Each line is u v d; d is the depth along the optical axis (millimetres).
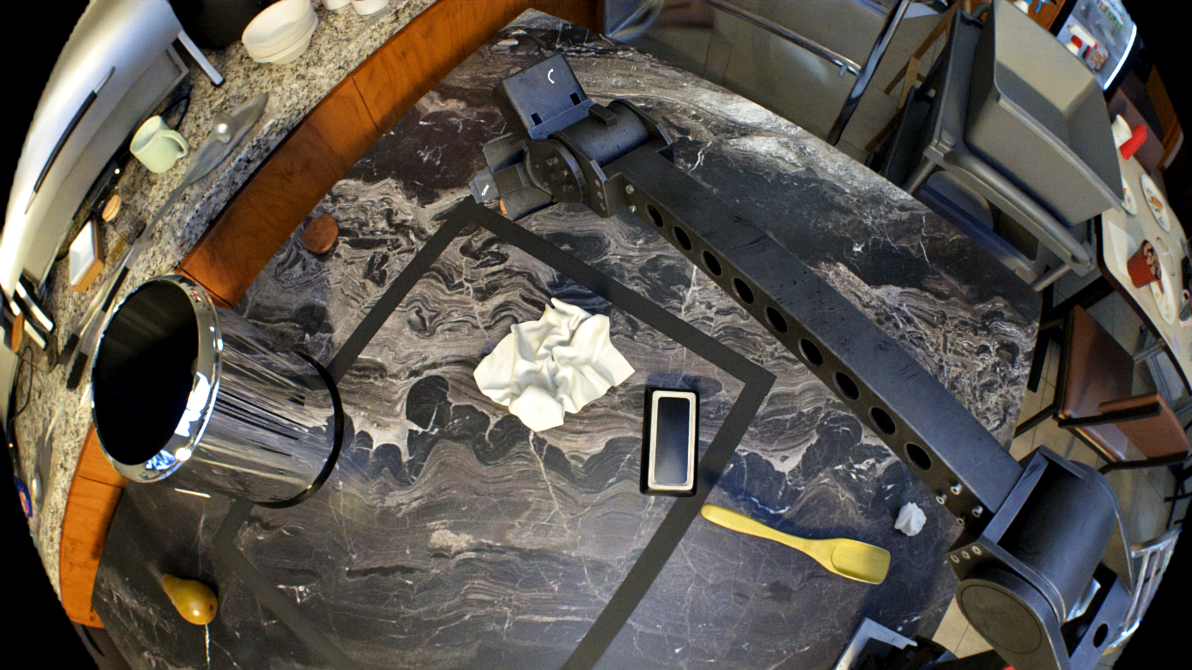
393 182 825
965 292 770
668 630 597
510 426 688
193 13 686
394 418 688
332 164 973
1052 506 177
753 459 676
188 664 523
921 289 770
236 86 790
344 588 601
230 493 501
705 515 613
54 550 468
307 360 685
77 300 627
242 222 825
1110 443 999
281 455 539
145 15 499
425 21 962
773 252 290
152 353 500
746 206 814
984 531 187
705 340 734
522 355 697
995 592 171
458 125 868
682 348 730
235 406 442
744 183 830
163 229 675
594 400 703
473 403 698
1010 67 932
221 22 743
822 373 272
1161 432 709
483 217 799
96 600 523
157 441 489
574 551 633
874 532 638
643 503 656
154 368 509
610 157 358
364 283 759
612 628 597
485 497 655
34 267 502
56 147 421
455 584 613
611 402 702
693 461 653
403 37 937
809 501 655
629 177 339
